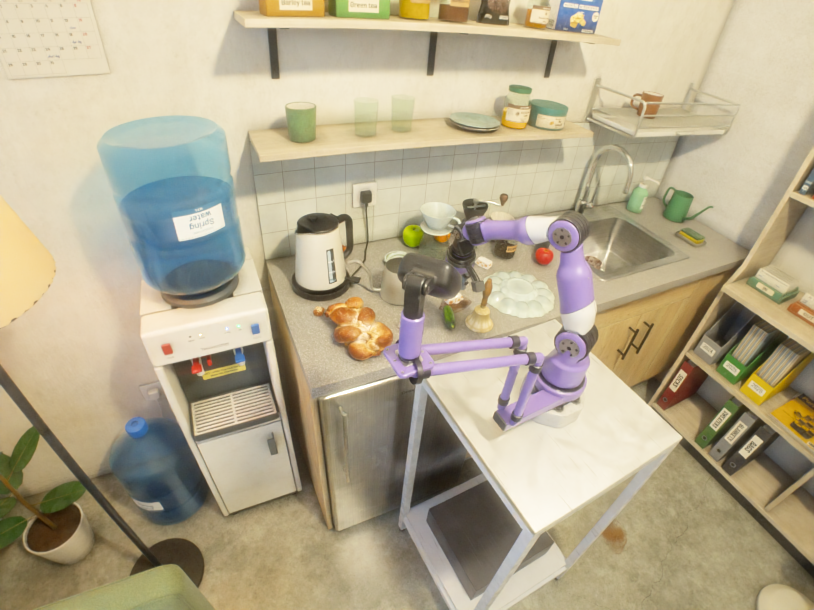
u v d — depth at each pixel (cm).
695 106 189.8
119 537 149.7
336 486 135.6
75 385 138.7
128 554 145.6
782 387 168.2
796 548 160.1
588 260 180.4
